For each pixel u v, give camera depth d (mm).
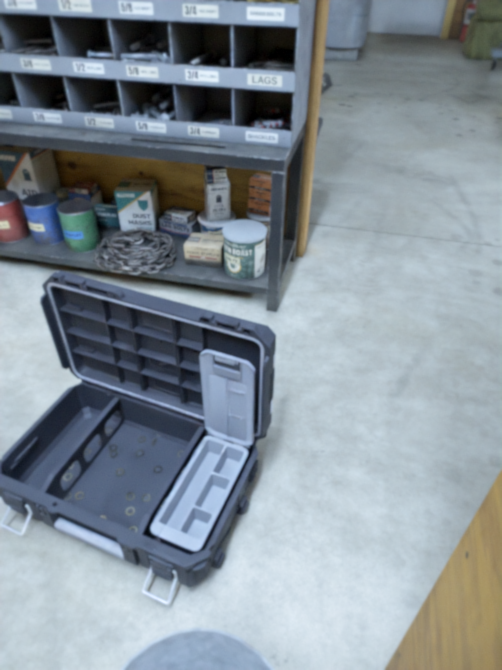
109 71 1458
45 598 1004
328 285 1899
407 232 2240
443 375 1521
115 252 1797
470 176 2762
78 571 1046
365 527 1131
